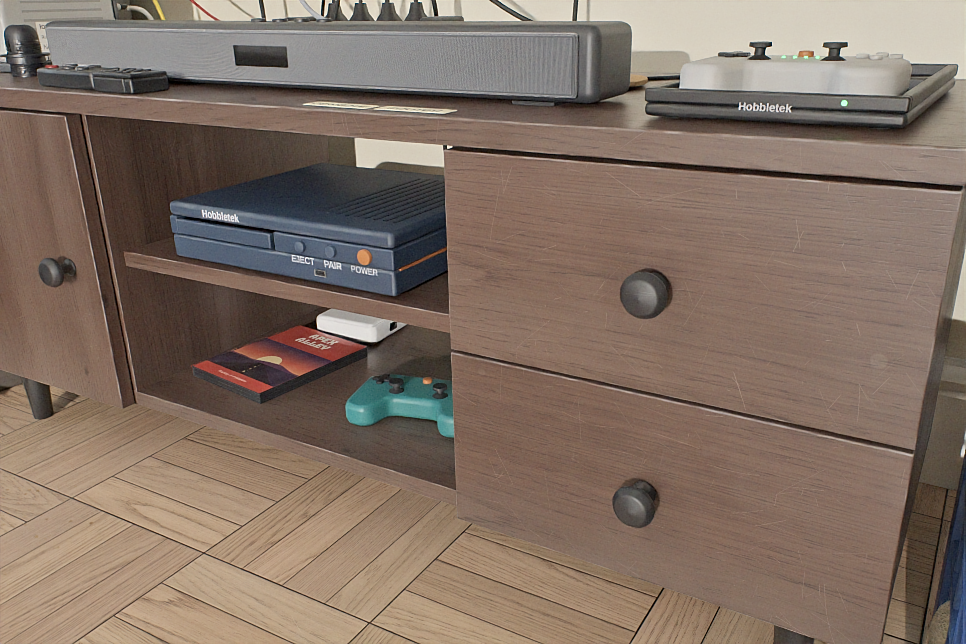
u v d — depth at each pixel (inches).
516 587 34.66
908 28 36.30
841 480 23.44
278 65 33.12
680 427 25.46
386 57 30.39
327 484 42.22
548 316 26.60
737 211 22.52
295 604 34.01
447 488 32.36
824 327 22.33
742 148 21.94
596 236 24.86
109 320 39.09
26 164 38.13
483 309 27.80
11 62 41.35
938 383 34.08
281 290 34.40
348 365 43.19
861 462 22.99
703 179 22.71
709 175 22.60
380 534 38.24
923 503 39.73
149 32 36.36
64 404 51.25
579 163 24.40
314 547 37.46
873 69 22.15
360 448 35.29
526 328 27.17
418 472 33.42
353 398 37.33
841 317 22.03
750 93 23.15
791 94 22.60
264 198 36.59
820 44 38.17
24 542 38.38
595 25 26.63
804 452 23.72
